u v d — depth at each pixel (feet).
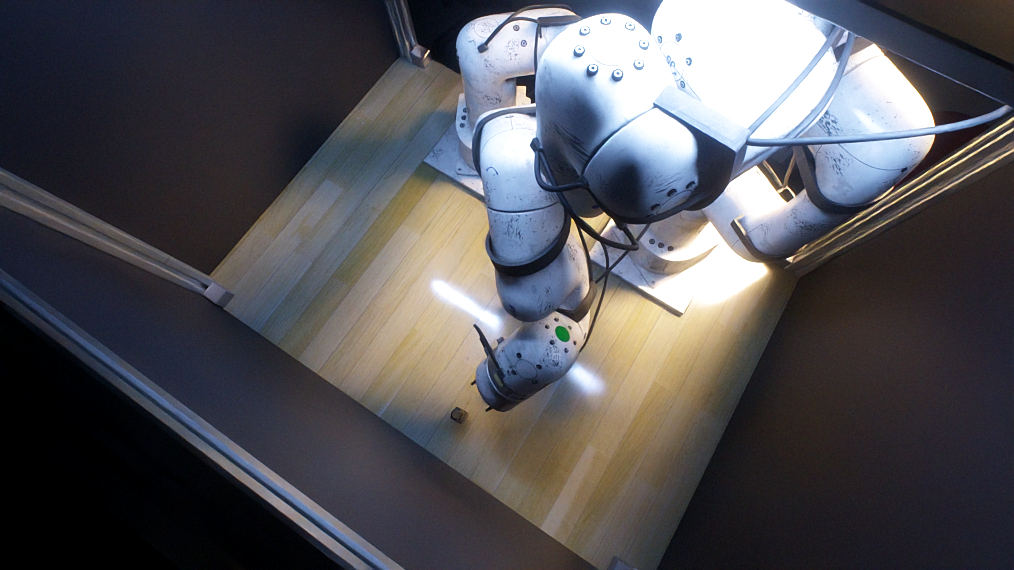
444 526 1.338
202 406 1.028
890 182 1.334
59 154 1.782
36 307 0.653
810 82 0.931
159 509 0.527
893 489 1.296
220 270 2.791
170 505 0.537
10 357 0.593
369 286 2.772
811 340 2.224
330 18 2.549
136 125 1.969
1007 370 1.179
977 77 0.673
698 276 2.769
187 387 1.082
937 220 1.826
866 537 1.288
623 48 0.909
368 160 3.004
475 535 1.462
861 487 1.409
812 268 2.666
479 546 1.371
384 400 2.591
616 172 0.920
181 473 0.537
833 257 2.495
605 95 0.906
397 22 2.913
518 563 1.470
